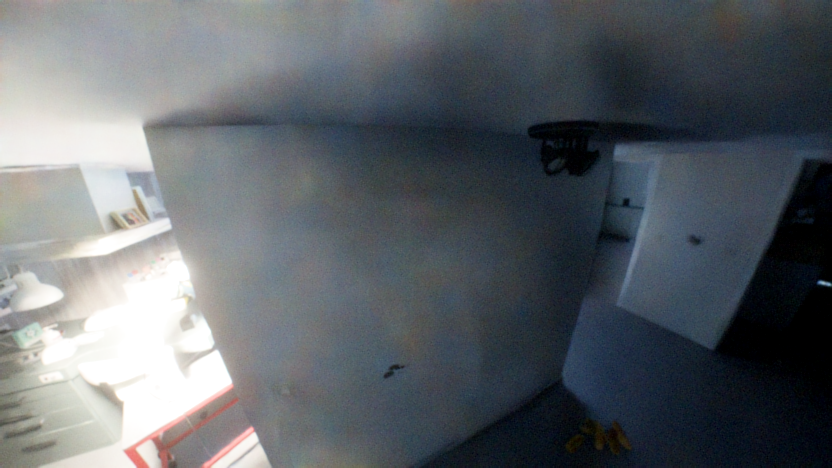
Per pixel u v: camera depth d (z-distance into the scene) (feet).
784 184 4.705
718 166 5.757
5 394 3.299
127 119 1.283
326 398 2.812
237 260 2.010
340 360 2.748
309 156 2.052
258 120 1.669
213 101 1.144
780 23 0.523
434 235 2.835
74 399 3.756
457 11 0.565
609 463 3.902
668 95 1.180
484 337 3.813
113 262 6.657
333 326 2.590
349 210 2.336
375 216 2.466
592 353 6.610
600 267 12.389
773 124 1.825
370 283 2.645
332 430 3.000
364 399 3.083
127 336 4.415
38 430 3.603
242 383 2.305
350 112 1.660
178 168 1.659
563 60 0.833
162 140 1.572
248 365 2.286
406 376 3.294
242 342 2.203
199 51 0.664
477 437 4.620
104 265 6.333
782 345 6.016
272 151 1.916
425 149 2.502
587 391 5.423
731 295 5.771
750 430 4.065
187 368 4.084
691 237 6.507
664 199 7.056
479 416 4.560
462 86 1.168
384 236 2.567
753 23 0.533
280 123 1.844
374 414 3.247
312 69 0.886
